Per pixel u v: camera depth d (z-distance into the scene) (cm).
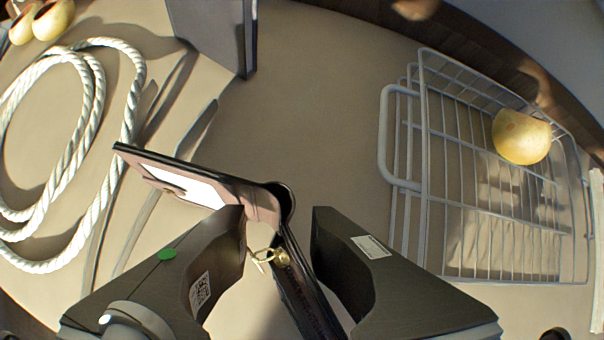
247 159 20.1
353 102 23.4
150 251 16.9
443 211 22.9
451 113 26.0
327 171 21.3
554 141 31.2
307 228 19.9
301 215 20.1
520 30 21.1
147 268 6.4
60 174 14.5
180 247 7.7
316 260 10.8
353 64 24.5
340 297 9.9
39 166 15.2
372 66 25.0
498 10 20.0
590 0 11.7
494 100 24.7
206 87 20.7
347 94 23.5
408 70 22.3
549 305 24.1
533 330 22.8
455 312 6.0
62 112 16.8
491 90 29.2
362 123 23.1
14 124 14.5
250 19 15.9
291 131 21.4
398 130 23.2
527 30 20.6
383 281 7.2
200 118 17.8
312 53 23.8
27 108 15.4
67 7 15.0
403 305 6.3
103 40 18.3
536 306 23.5
